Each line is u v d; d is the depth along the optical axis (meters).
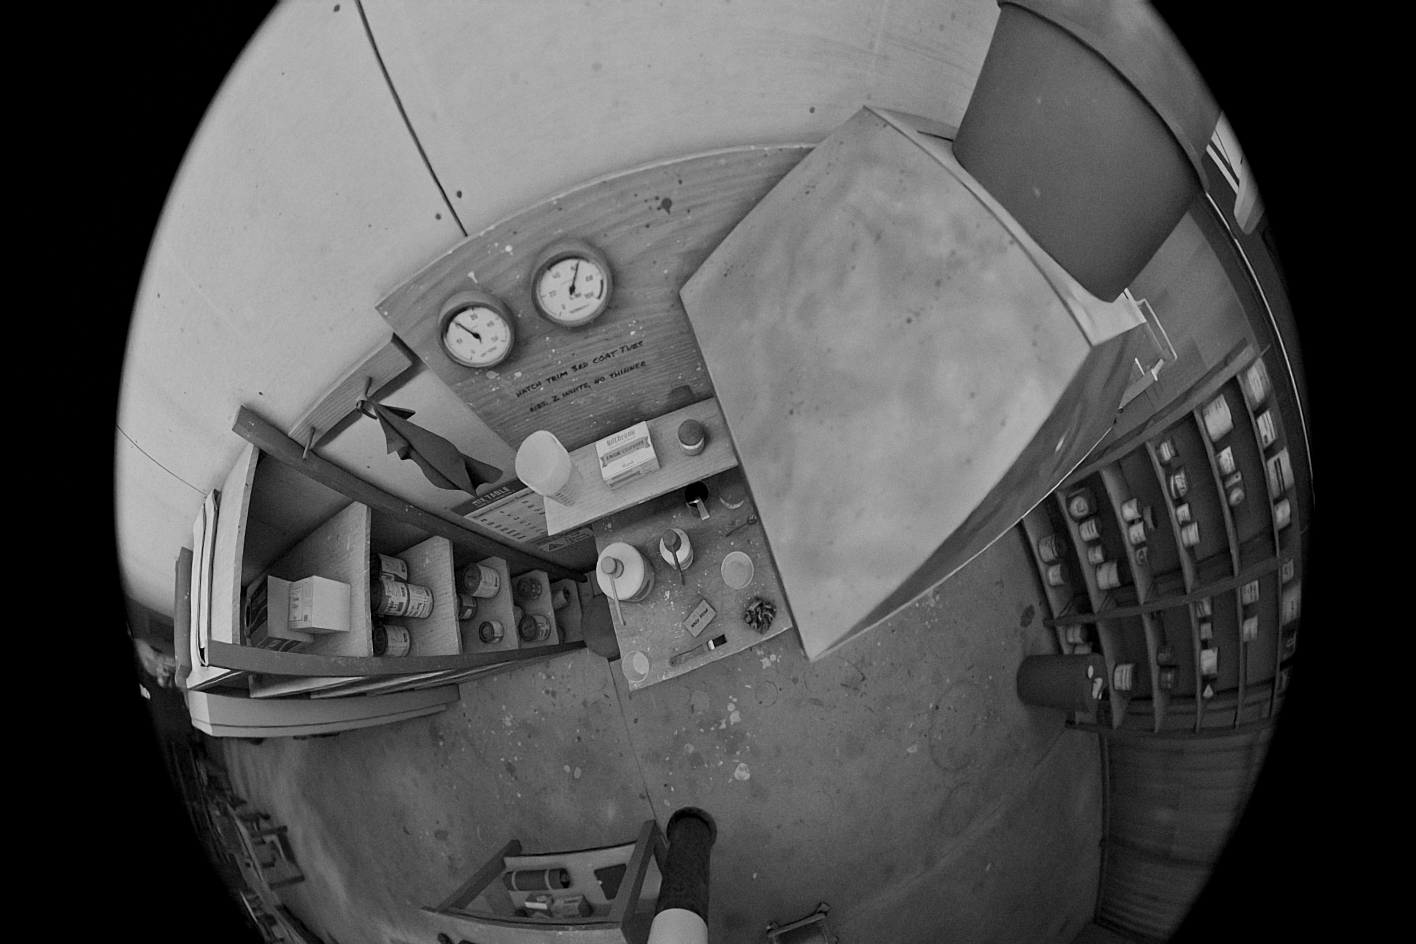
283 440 0.288
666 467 0.769
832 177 0.336
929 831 1.390
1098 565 1.357
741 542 1.145
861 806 1.505
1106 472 1.166
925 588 0.346
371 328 0.311
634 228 0.389
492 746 1.606
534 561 1.348
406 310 0.313
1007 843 1.235
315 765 1.233
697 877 1.014
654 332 0.574
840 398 0.333
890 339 0.298
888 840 1.405
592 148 0.293
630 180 0.329
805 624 0.346
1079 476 1.349
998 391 0.228
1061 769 1.351
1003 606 1.850
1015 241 0.204
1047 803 1.275
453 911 0.651
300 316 0.211
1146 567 0.958
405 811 1.328
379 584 0.590
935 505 0.267
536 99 0.217
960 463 0.252
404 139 0.169
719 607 1.077
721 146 0.343
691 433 0.727
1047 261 0.195
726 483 1.125
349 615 0.447
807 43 0.234
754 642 1.039
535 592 1.414
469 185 0.257
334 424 0.356
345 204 0.170
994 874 1.155
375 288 0.275
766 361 0.397
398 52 0.091
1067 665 1.258
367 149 0.146
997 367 0.228
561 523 0.728
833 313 0.339
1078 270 0.186
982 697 1.660
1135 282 0.767
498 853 1.219
